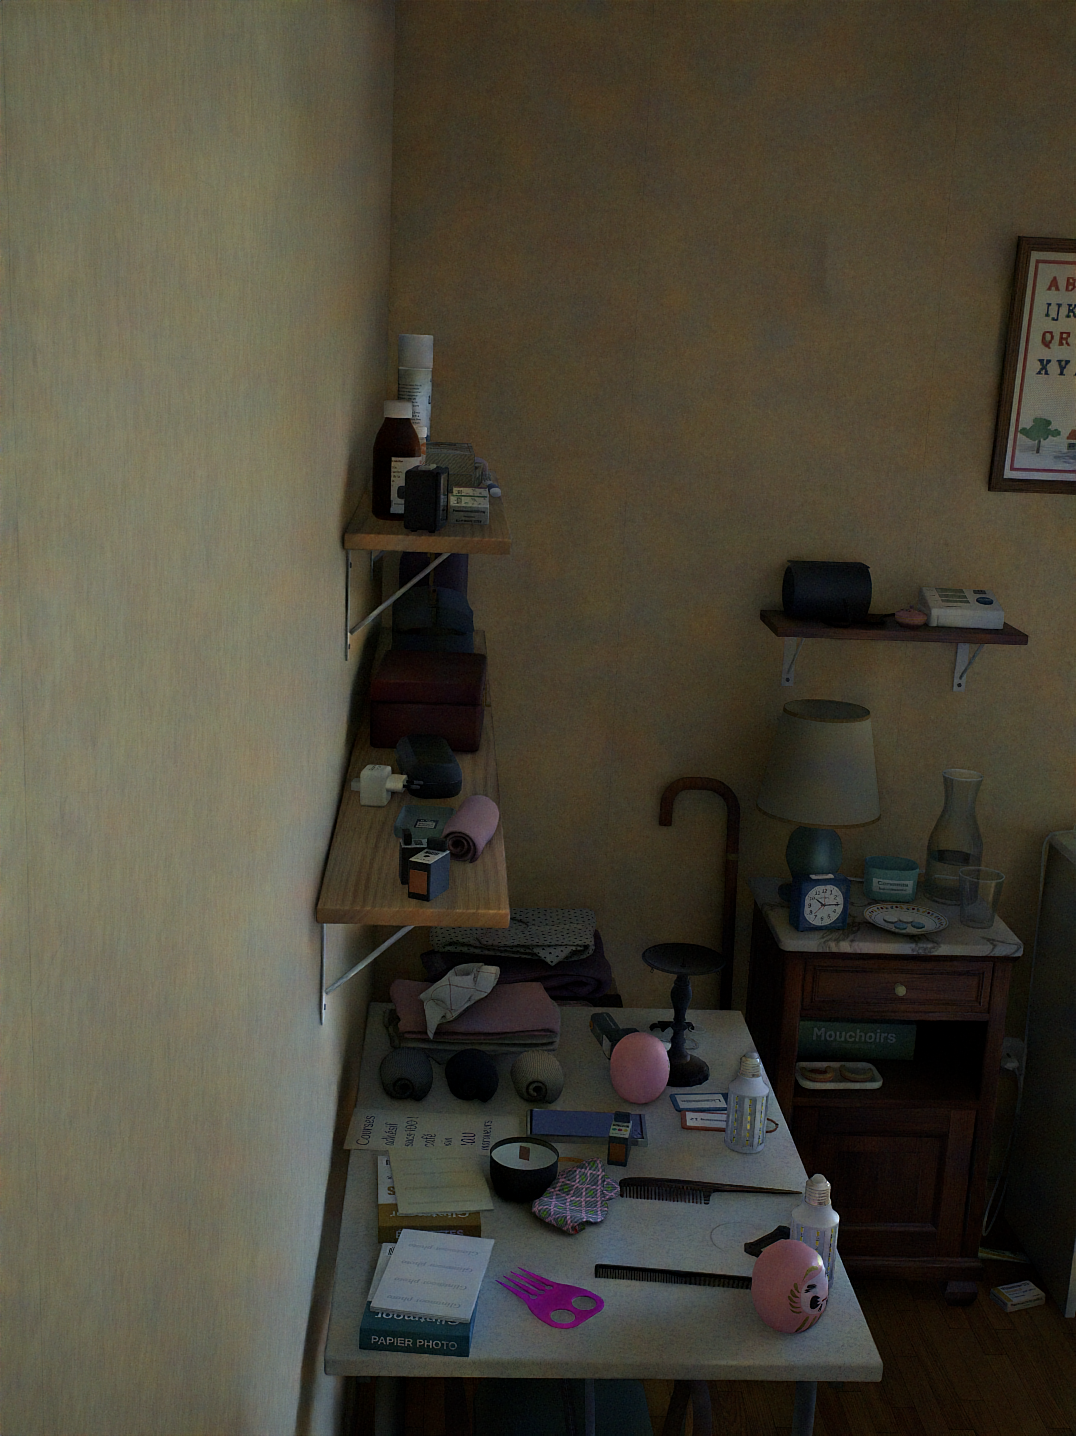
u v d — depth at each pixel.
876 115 2.875
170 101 0.672
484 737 2.237
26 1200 0.488
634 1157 2.049
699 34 2.832
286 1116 1.361
